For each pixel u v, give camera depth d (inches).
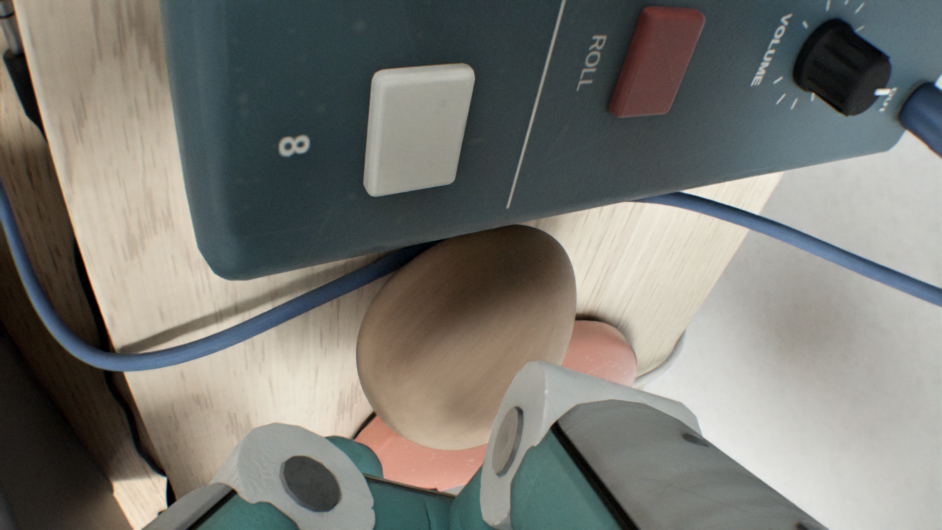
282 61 2.47
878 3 3.98
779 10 3.57
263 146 2.73
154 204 4.53
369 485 2.76
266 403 7.12
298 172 2.93
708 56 3.61
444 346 5.03
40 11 3.15
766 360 13.18
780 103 4.35
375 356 5.31
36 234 10.11
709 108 4.00
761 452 13.67
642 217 7.83
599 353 8.79
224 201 2.87
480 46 2.86
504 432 2.42
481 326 5.05
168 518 1.99
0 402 7.06
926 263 9.38
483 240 5.51
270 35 2.36
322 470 2.57
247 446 2.41
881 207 10.01
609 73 3.36
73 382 13.14
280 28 2.36
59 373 12.74
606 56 3.25
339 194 3.15
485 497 2.42
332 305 6.37
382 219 3.42
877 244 10.22
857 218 10.52
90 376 13.27
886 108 5.28
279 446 2.54
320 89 2.65
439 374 5.03
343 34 2.51
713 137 4.27
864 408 10.96
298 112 2.69
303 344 6.62
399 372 5.14
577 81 3.30
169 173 4.40
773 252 12.53
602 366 9.06
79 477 10.86
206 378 6.30
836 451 11.69
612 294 8.99
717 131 4.24
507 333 5.09
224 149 2.66
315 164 2.94
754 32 3.62
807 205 11.51
